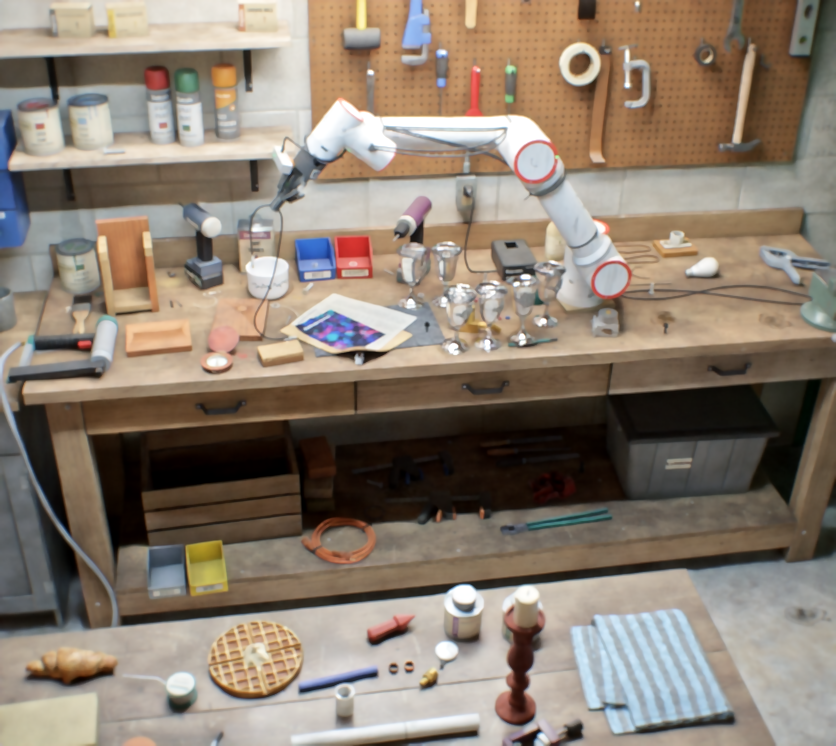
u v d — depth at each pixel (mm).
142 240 3006
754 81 3252
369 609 2146
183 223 3209
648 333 3001
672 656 2020
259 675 1975
